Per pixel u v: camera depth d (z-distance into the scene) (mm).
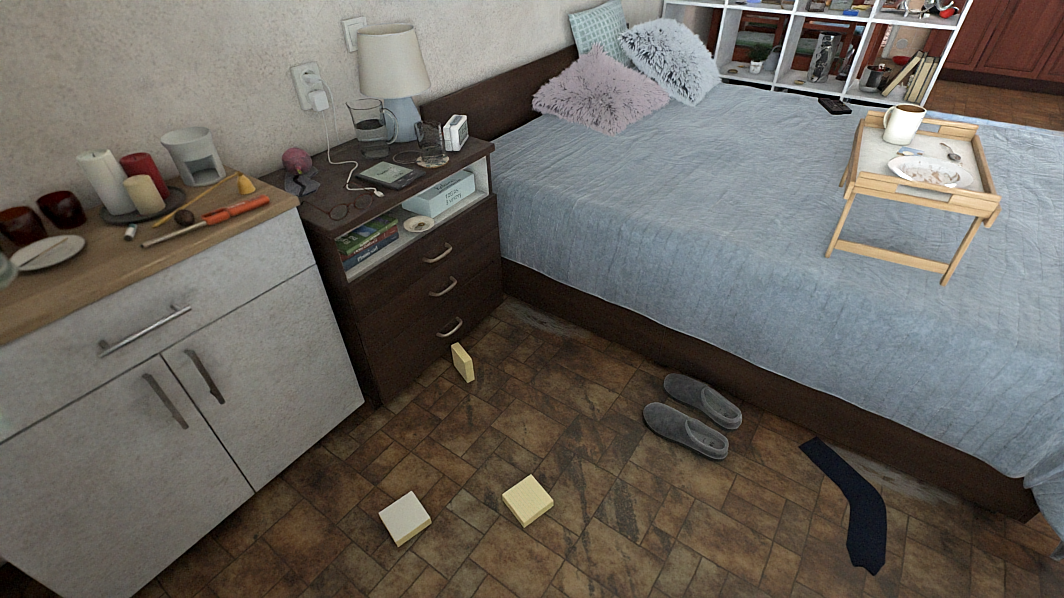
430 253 1506
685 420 1520
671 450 1533
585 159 1934
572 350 1869
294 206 1144
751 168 1842
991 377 1165
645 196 1699
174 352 1050
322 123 1525
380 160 1476
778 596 1216
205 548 1328
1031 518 1281
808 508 1385
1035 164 1820
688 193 1691
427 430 1604
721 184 1747
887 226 1528
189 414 1127
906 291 1287
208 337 1099
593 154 1969
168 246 989
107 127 1108
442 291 1569
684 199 1663
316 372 1391
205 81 1231
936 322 1206
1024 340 1145
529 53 2215
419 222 1524
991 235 1479
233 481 1292
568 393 1711
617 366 1803
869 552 1288
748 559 1284
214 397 1162
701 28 3771
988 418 1204
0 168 995
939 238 1473
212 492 1251
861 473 1462
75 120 1061
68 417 932
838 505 1390
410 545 1325
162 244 995
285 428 1371
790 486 1436
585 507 1398
